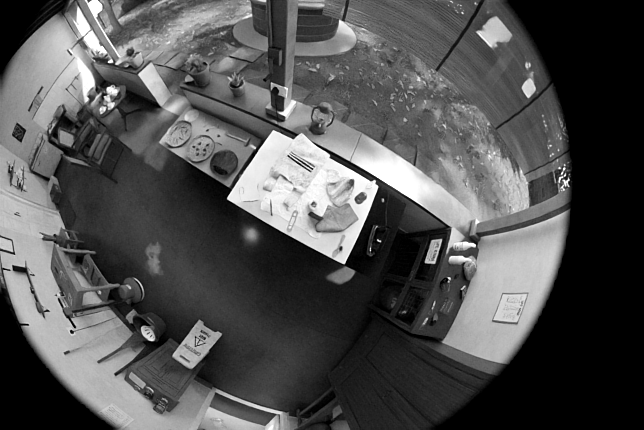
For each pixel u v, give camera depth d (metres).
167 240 1.798
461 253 0.933
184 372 0.995
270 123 1.337
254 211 1.101
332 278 1.682
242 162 1.500
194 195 1.954
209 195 1.953
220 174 1.465
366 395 0.608
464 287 0.811
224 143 1.556
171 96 2.424
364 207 1.099
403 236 1.704
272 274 1.707
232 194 1.132
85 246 1.703
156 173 2.040
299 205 1.109
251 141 1.557
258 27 2.691
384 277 1.612
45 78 1.014
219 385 1.213
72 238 1.718
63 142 1.410
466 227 1.032
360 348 1.208
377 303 1.439
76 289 0.837
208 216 1.885
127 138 2.227
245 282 1.681
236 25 3.029
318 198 1.120
